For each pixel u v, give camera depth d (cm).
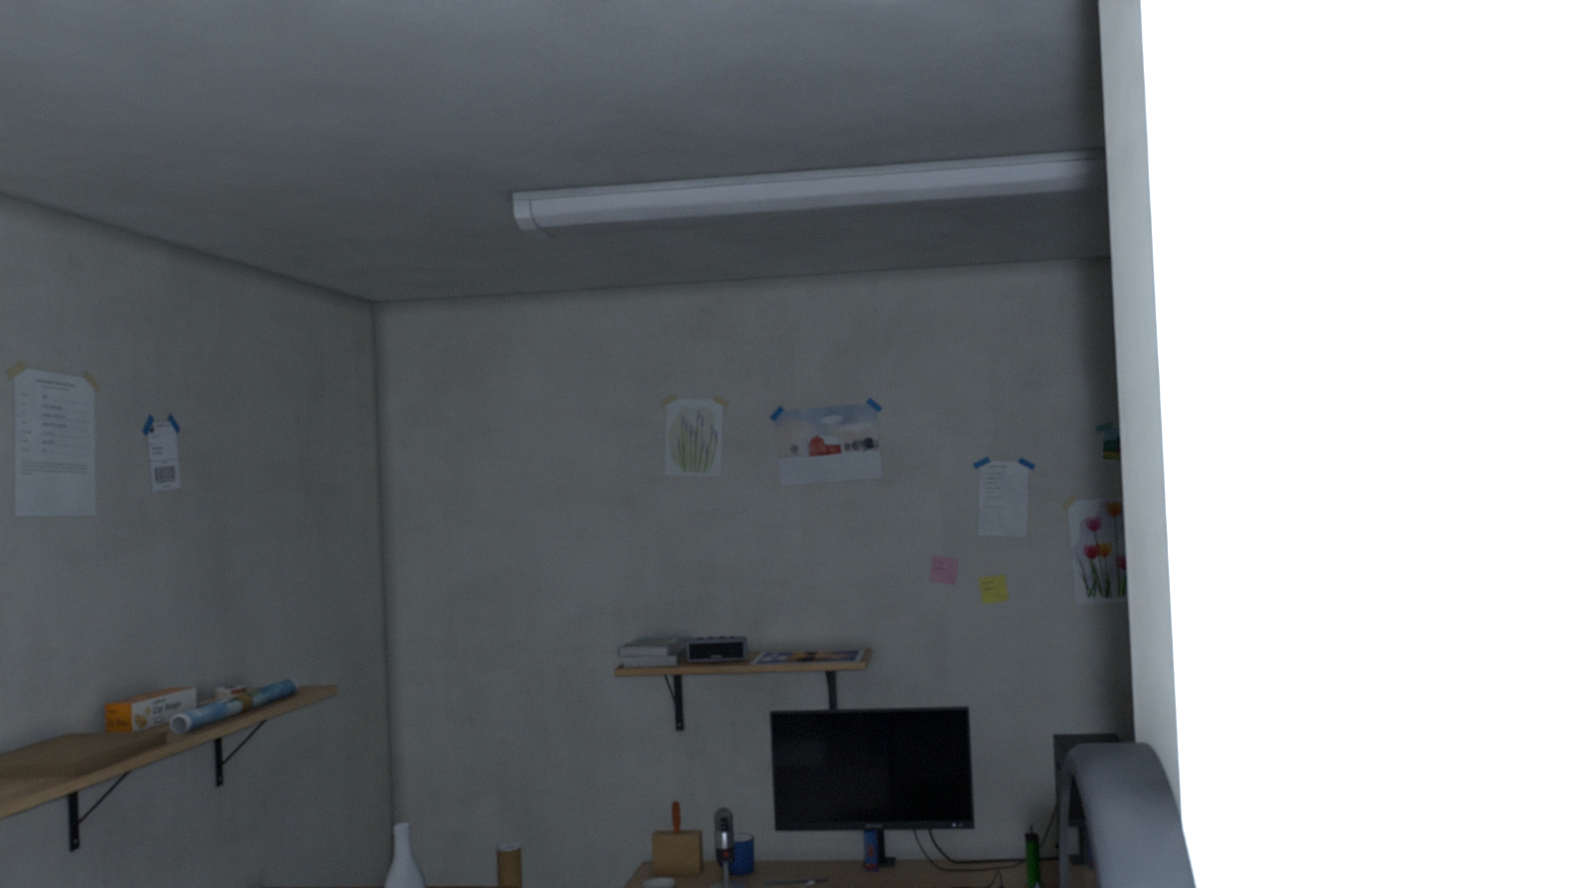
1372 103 49.5
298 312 330.9
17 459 227.7
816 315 360.0
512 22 153.5
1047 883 325.3
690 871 345.6
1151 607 55.2
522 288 360.3
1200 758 49.9
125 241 261.3
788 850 359.0
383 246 289.7
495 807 369.4
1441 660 48.9
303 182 227.2
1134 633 60.6
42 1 140.7
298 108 183.7
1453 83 49.1
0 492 223.4
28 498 230.0
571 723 367.0
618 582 365.9
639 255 316.0
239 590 297.3
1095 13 159.4
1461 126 49.1
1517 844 48.5
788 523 360.2
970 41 167.8
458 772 370.9
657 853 346.7
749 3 150.8
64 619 238.0
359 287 345.8
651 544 364.9
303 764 322.7
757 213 242.4
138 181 221.3
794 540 359.9
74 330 244.5
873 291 358.2
